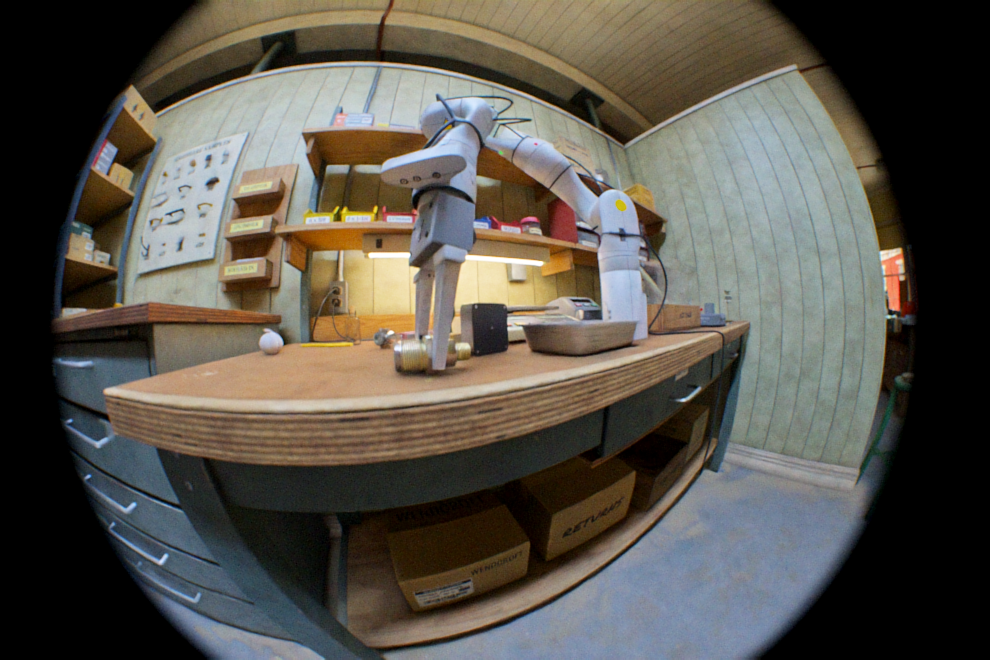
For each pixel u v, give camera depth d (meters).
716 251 0.973
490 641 0.283
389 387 0.175
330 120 0.671
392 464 0.185
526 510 0.611
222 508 0.097
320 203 0.699
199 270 0.487
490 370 0.233
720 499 0.596
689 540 0.476
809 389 0.417
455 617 0.298
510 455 0.232
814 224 0.333
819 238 0.323
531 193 1.055
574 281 1.148
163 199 0.315
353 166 0.723
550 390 0.189
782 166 0.406
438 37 0.818
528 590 0.382
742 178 0.682
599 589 0.424
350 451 0.129
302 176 0.657
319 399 0.135
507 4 0.647
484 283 0.959
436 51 0.943
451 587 0.347
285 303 0.663
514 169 0.860
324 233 0.547
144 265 0.301
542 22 0.789
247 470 0.126
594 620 0.302
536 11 0.690
